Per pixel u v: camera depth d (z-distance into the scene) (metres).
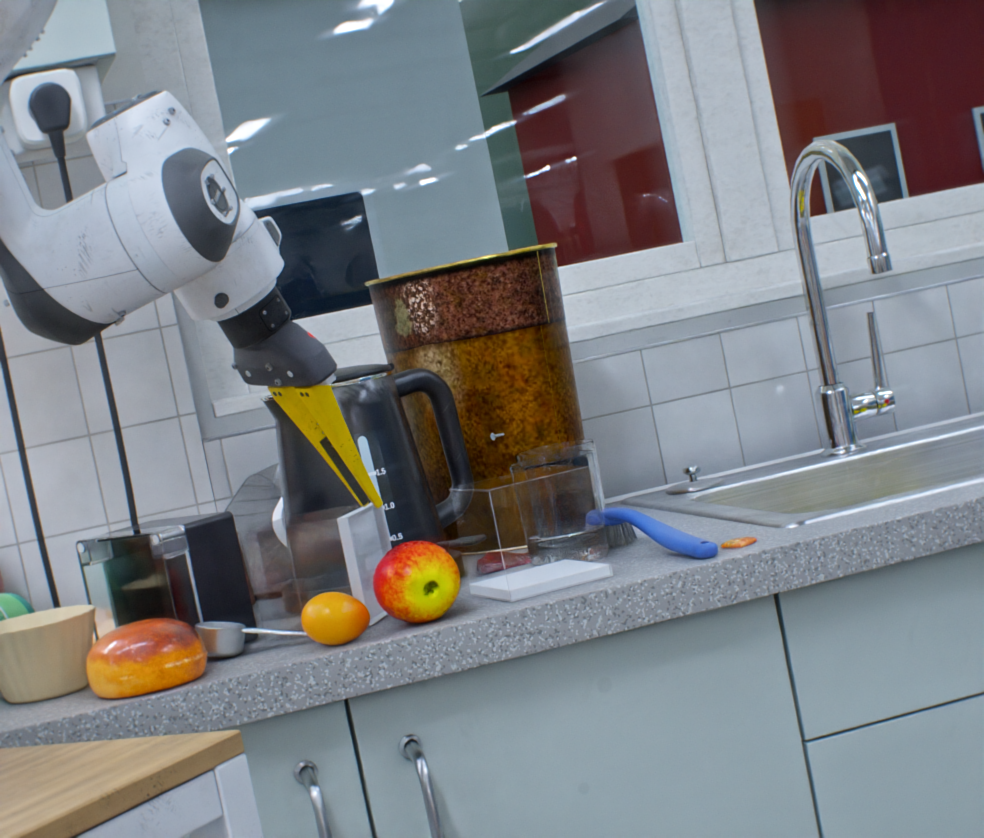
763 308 2.512
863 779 1.917
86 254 1.559
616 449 2.456
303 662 1.749
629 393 2.460
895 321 2.542
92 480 2.308
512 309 2.166
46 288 1.568
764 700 1.893
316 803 1.751
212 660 1.850
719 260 2.595
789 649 1.898
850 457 2.411
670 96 2.578
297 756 1.789
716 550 1.865
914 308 2.548
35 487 2.293
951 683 1.938
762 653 1.892
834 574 1.865
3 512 2.285
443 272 2.180
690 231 2.598
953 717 1.939
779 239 2.614
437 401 2.130
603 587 1.821
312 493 2.016
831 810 1.910
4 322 2.284
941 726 1.936
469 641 1.784
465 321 2.179
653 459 2.468
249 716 1.738
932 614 1.933
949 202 2.671
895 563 1.880
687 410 2.477
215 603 1.885
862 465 2.411
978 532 1.899
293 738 1.788
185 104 2.420
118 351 2.314
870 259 2.255
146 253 1.555
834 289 2.534
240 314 1.691
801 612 1.901
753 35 2.604
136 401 2.320
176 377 2.330
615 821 1.859
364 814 1.803
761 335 2.499
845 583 1.911
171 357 2.329
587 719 1.852
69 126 1.968
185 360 2.343
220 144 2.443
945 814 1.938
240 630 1.840
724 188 2.583
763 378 2.501
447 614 1.846
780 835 1.898
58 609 1.891
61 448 2.300
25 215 1.571
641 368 2.463
